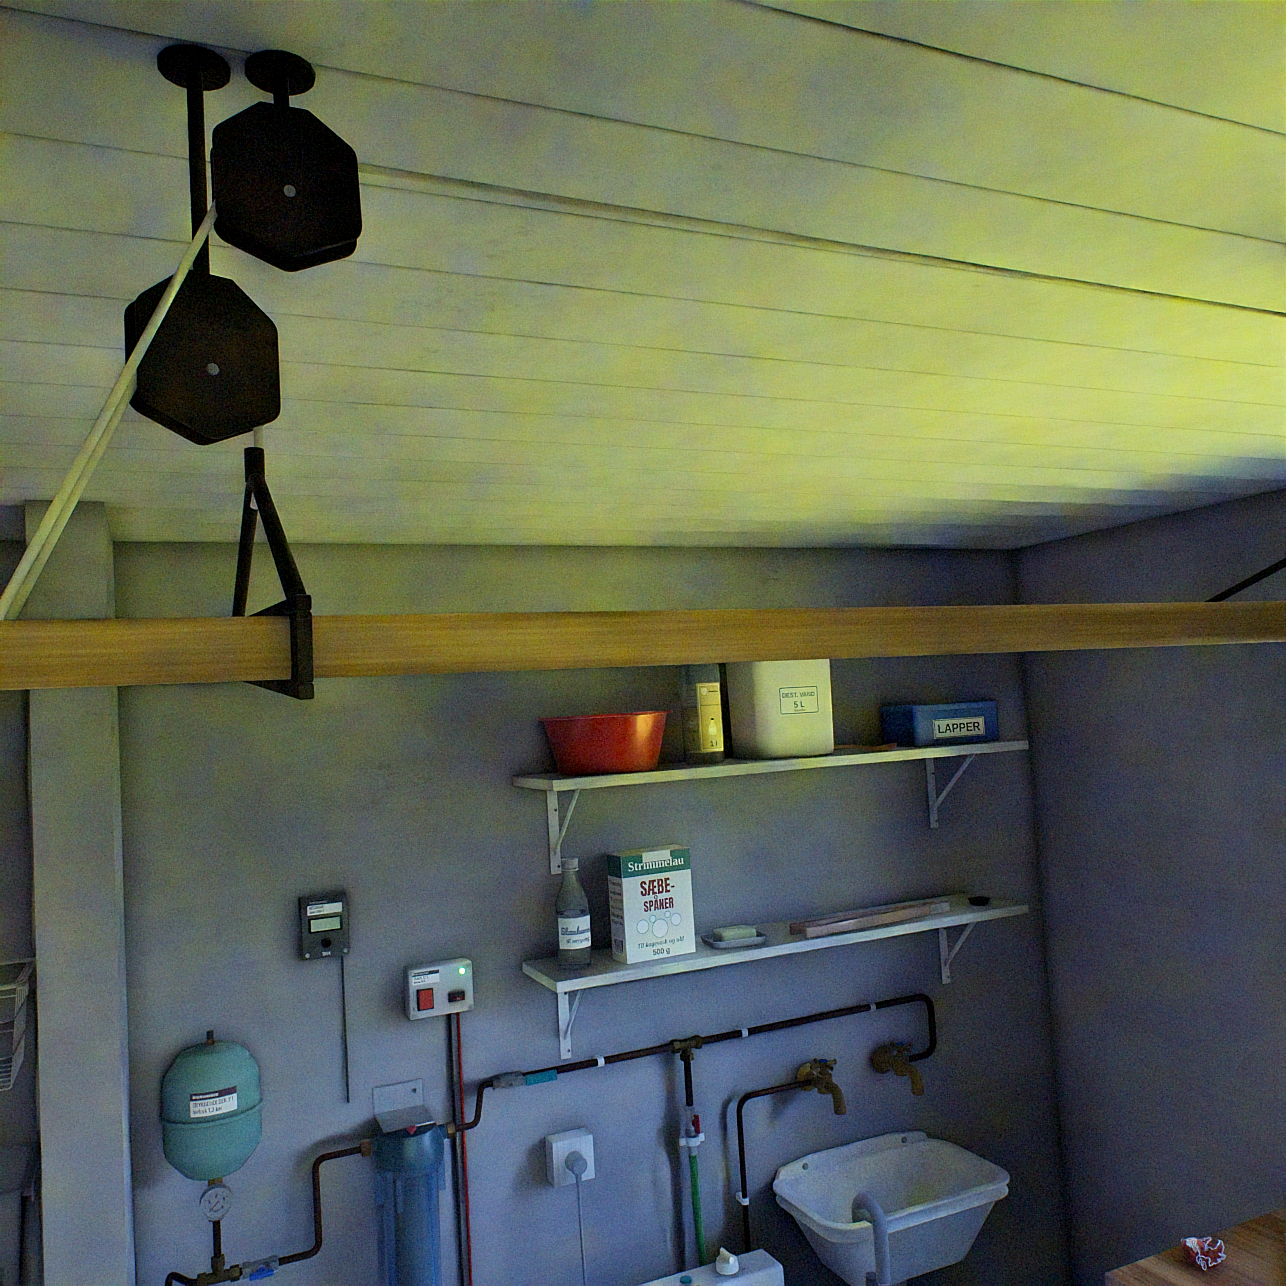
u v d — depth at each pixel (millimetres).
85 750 1522
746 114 640
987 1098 2526
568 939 2001
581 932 2006
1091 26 575
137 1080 1816
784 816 2365
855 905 2421
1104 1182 2488
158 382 526
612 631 456
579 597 2211
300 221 551
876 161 705
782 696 2162
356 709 2011
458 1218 2006
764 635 486
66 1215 1468
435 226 760
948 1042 2494
